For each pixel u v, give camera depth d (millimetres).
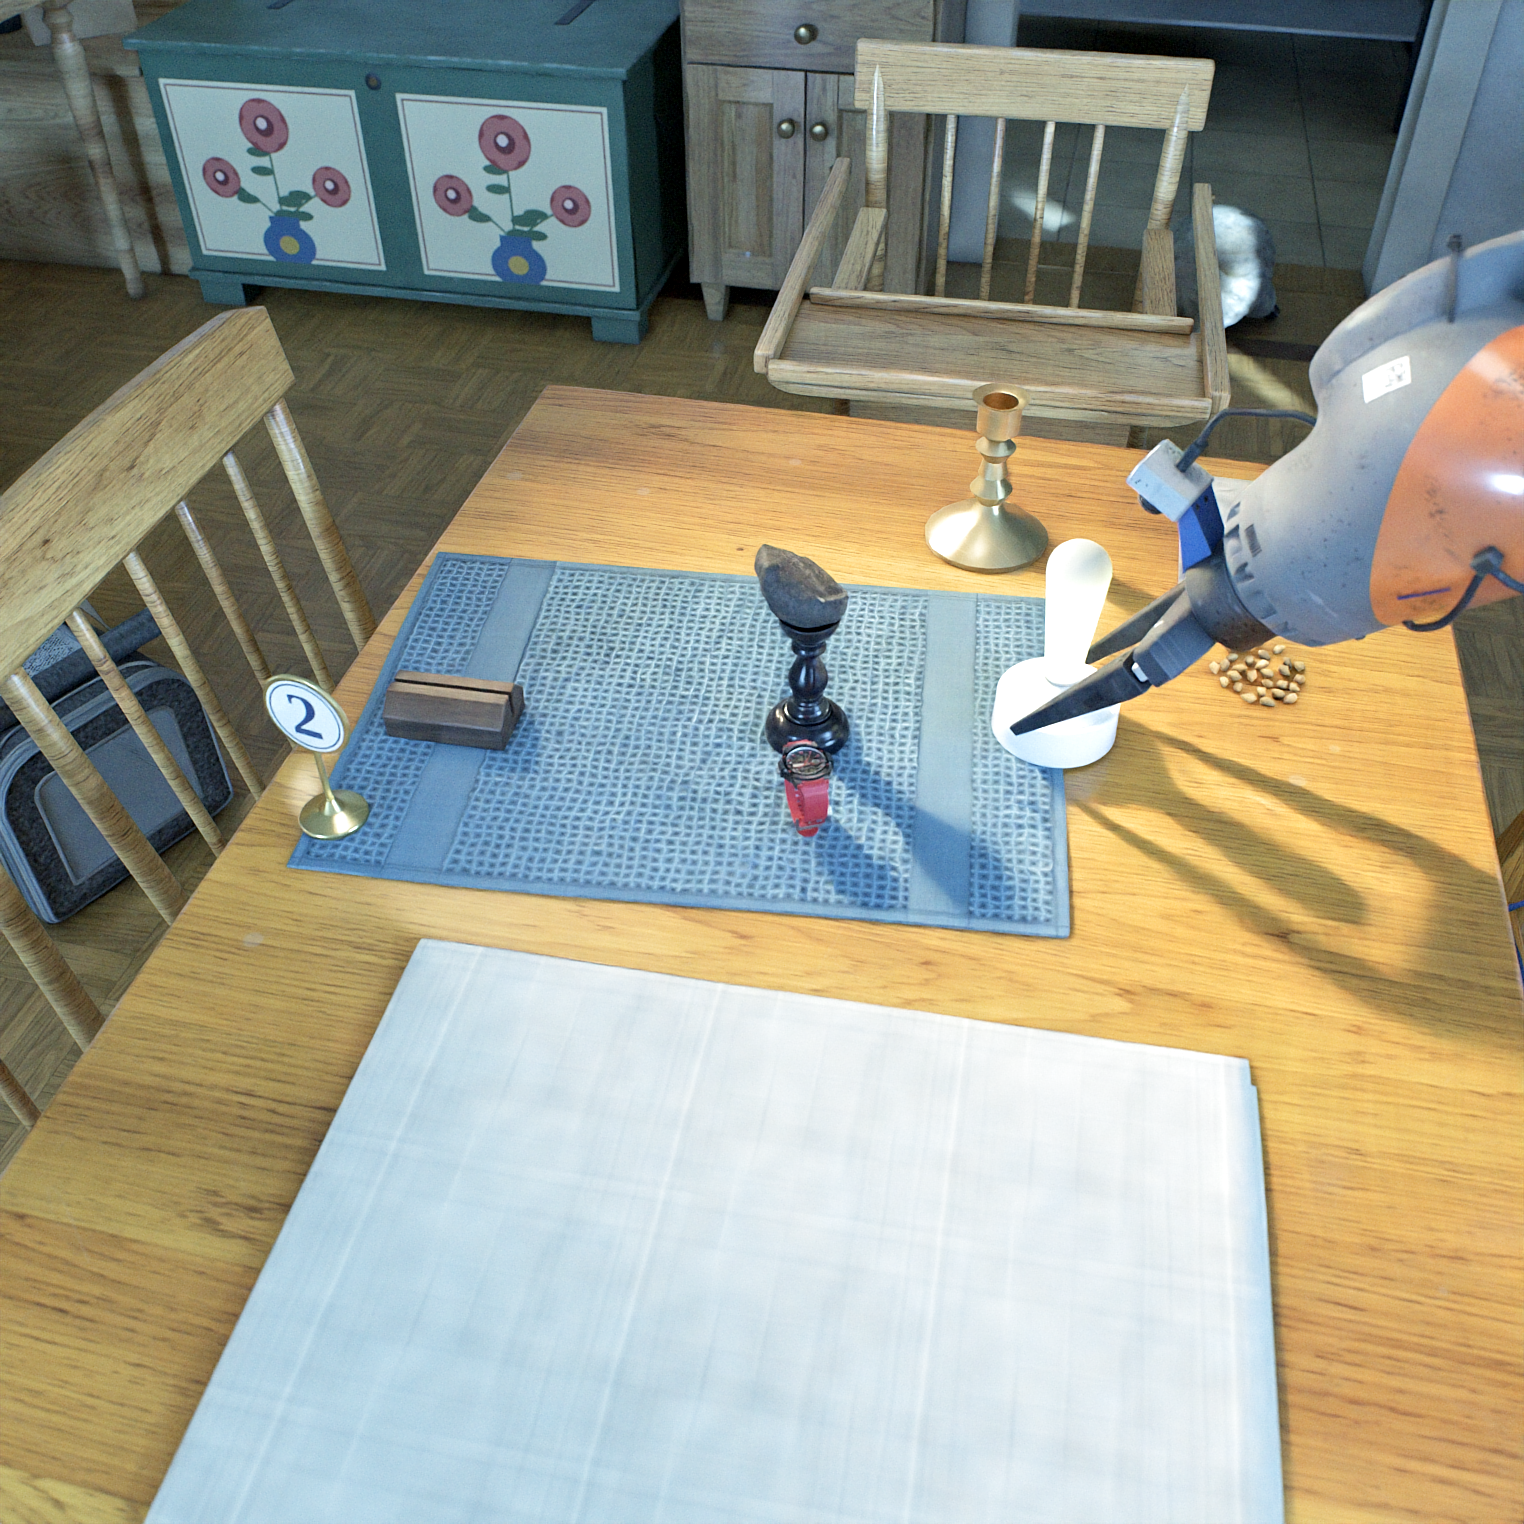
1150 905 846
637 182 2832
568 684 992
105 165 2991
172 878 1092
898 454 1217
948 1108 738
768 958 818
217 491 2600
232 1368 638
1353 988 800
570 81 2673
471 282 2990
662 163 2972
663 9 2892
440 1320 655
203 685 1141
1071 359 1324
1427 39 2904
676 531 1133
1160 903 847
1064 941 826
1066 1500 596
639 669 1004
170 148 2939
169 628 1105
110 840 1048
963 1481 602
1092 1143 722
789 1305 660
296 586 2384
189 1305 666
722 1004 787
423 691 939
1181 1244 681
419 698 937
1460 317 666
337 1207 696
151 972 811
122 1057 768
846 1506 595
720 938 829
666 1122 732
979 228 3240
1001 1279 669
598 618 1047
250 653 1201
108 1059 768
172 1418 627
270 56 2748
